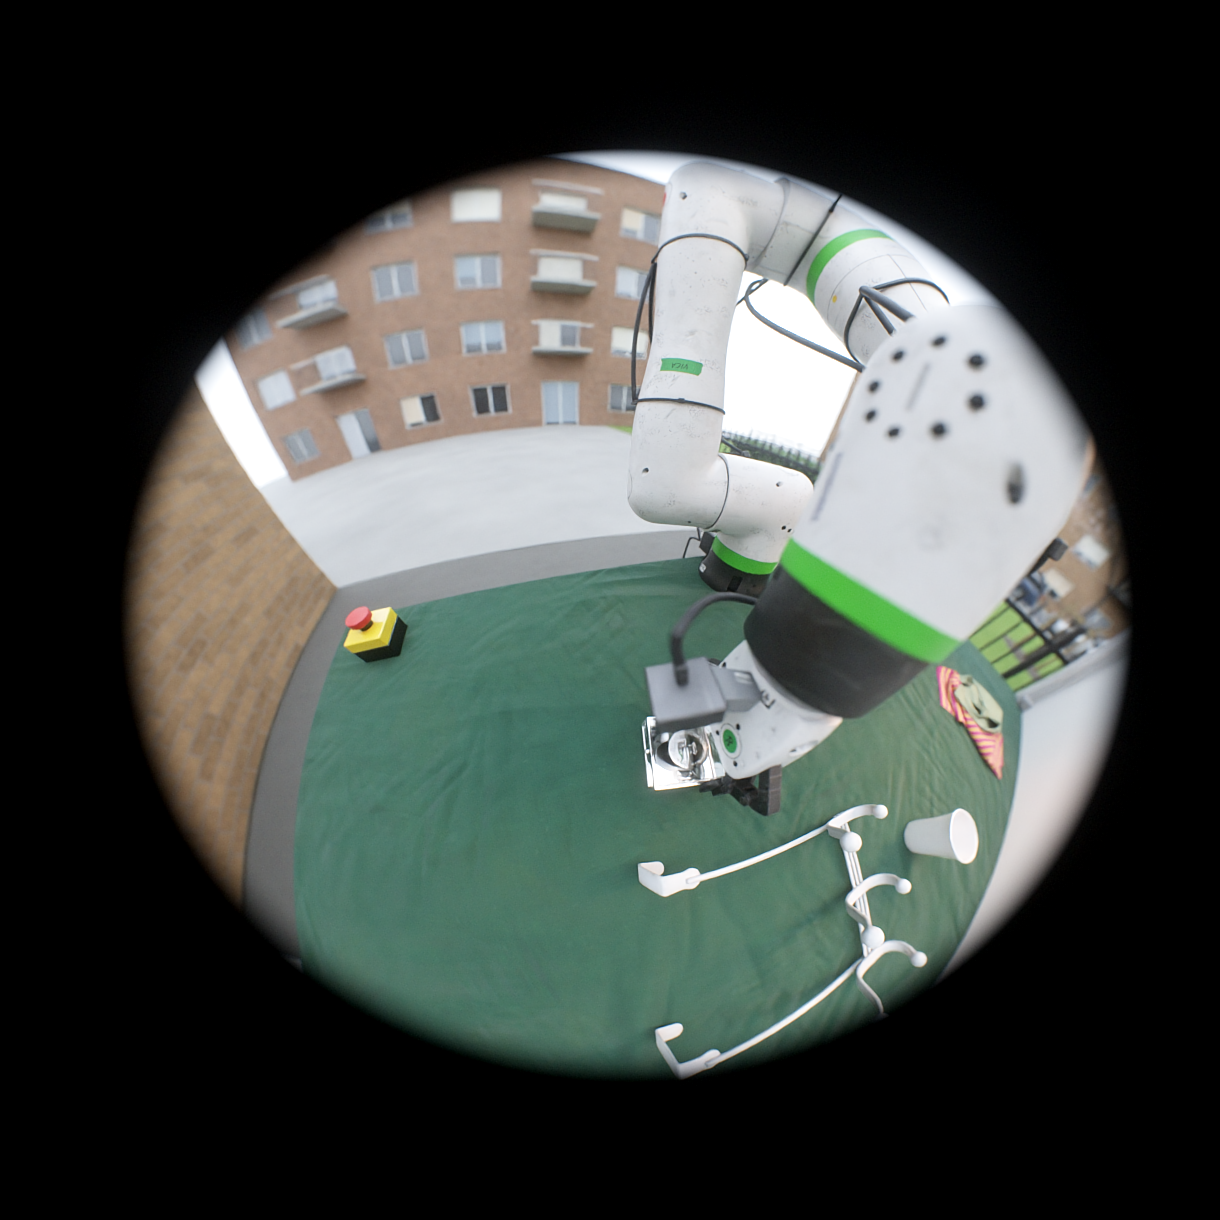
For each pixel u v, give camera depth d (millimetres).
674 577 476
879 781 216
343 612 1227
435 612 363
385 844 138
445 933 94
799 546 95
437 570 1601
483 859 155
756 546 362
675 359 183
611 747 254
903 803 188
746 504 296
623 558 1843
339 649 284
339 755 184
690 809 211
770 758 129
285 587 869
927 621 54
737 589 433
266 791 421
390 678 271
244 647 560
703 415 222
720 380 201
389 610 292
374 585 1438
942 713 281
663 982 84
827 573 80
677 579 472
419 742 224
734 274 107
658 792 223
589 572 464
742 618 414
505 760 230
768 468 288
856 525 66
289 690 782
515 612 380
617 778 231
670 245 91
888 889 116
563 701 288
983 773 184
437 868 137
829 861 157
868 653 73
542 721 267
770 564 388
